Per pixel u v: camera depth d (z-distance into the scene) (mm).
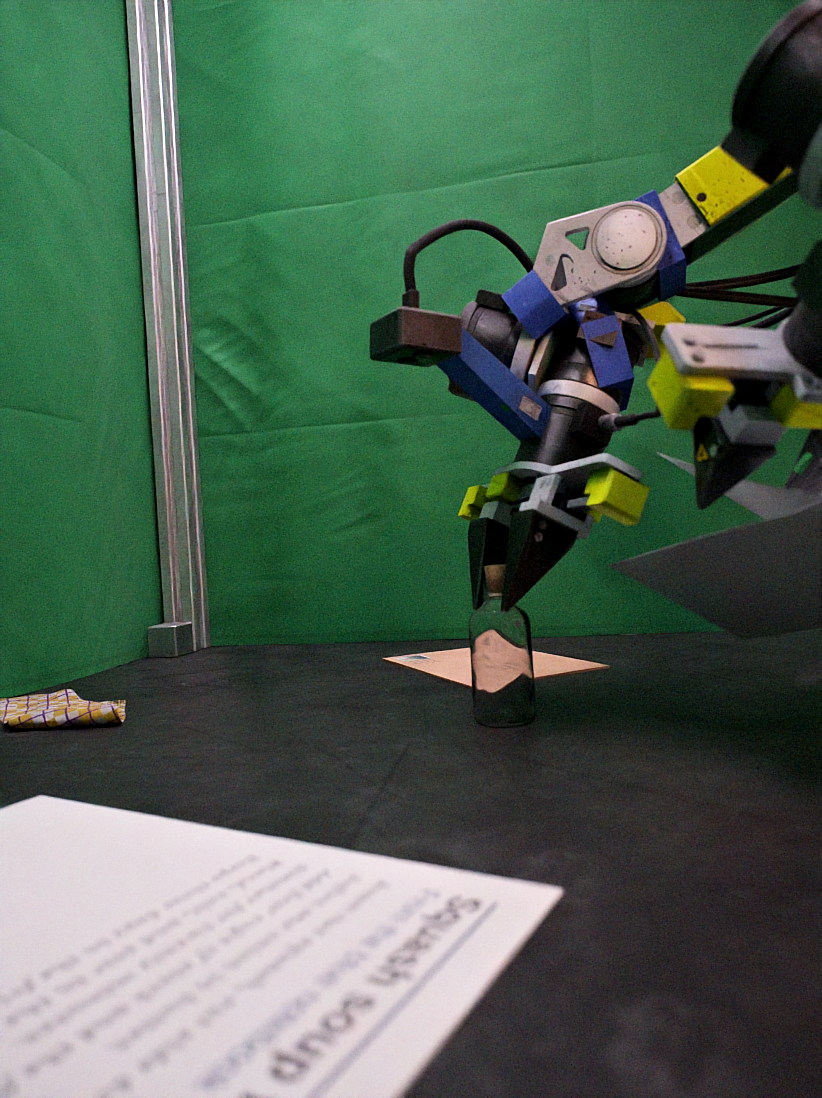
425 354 463
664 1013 198
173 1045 195
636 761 409
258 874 293
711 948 227
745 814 328
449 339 463
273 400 957
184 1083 181
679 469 859
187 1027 202
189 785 413
